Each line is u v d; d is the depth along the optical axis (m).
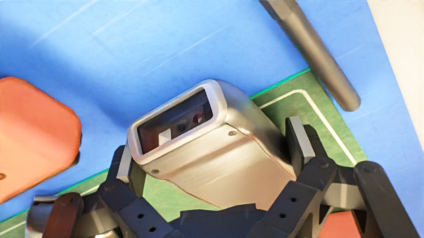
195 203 0.288
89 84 0.183
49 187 0.250
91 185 0.249
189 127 0.176
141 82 0.186
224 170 0.196
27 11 0.148
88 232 0.171
